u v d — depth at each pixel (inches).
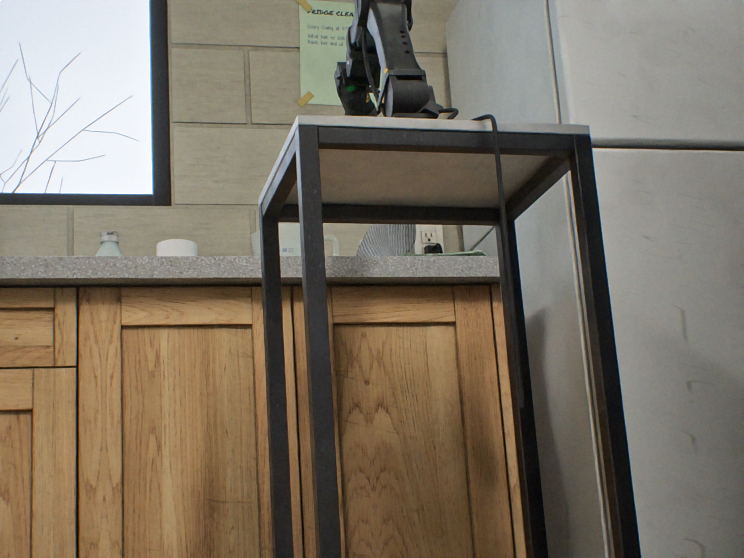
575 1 90.78
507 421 88.02
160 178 113.16
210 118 114.56
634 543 63.62
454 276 88.61
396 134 67.05
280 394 74.33
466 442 86.97
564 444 89.29
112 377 83.21
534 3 95.09
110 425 82.29
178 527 81.65
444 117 119.54
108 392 82.87
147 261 84.32
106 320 84.20
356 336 87.83
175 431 83.37
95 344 83.59
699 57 91.61
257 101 116.00
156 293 85.44
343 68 94.15
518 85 98.73
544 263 93.14
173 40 116.03
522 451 76.95
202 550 81.55
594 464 83.94
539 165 74.16
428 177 74.99
